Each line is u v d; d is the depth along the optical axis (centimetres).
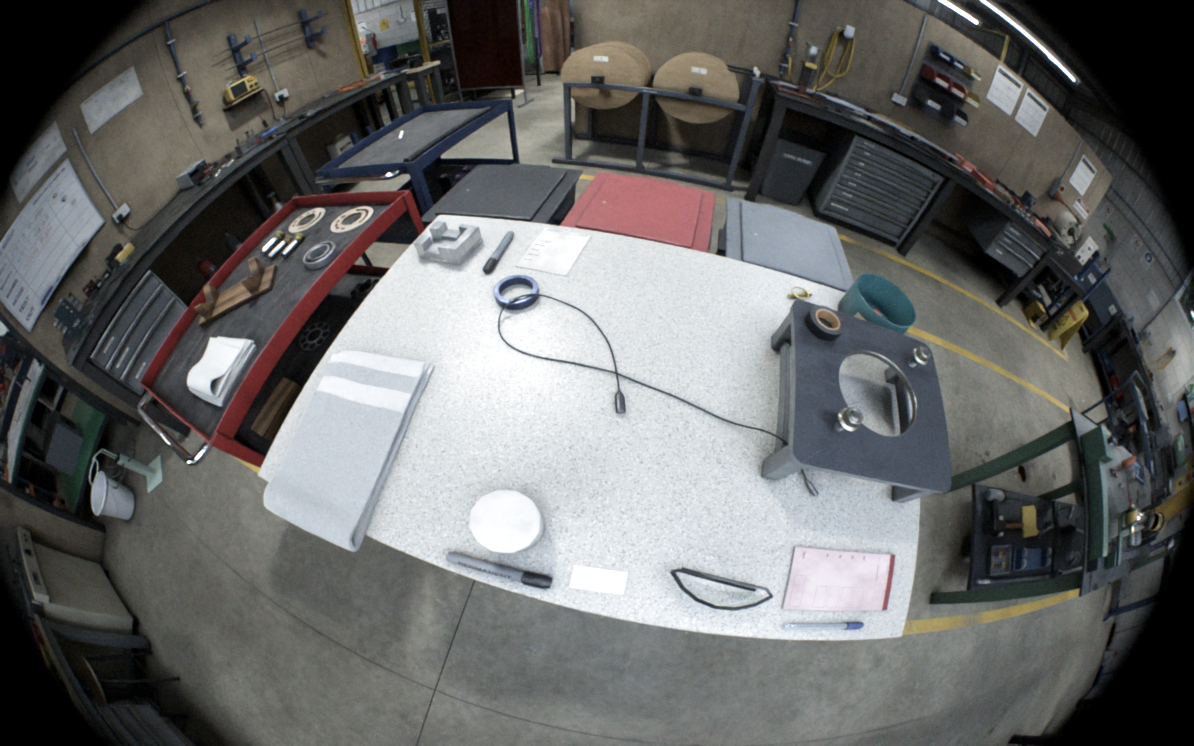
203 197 101.9
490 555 45.2
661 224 91.8
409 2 307.7
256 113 138.0
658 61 187.6
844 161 166.7
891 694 75.5
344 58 172.1
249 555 106.8
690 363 60.0
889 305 64.6
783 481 49.9
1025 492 112.6
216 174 110.2
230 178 112.0
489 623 103.6
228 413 49.1
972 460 126.6
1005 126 94.7
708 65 148.1
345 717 76.6
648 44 175.2
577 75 177.2
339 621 98.7
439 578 110.8
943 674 73.3
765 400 56.6
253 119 139.2
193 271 155.1
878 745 60.7
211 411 52.9
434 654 96.3
